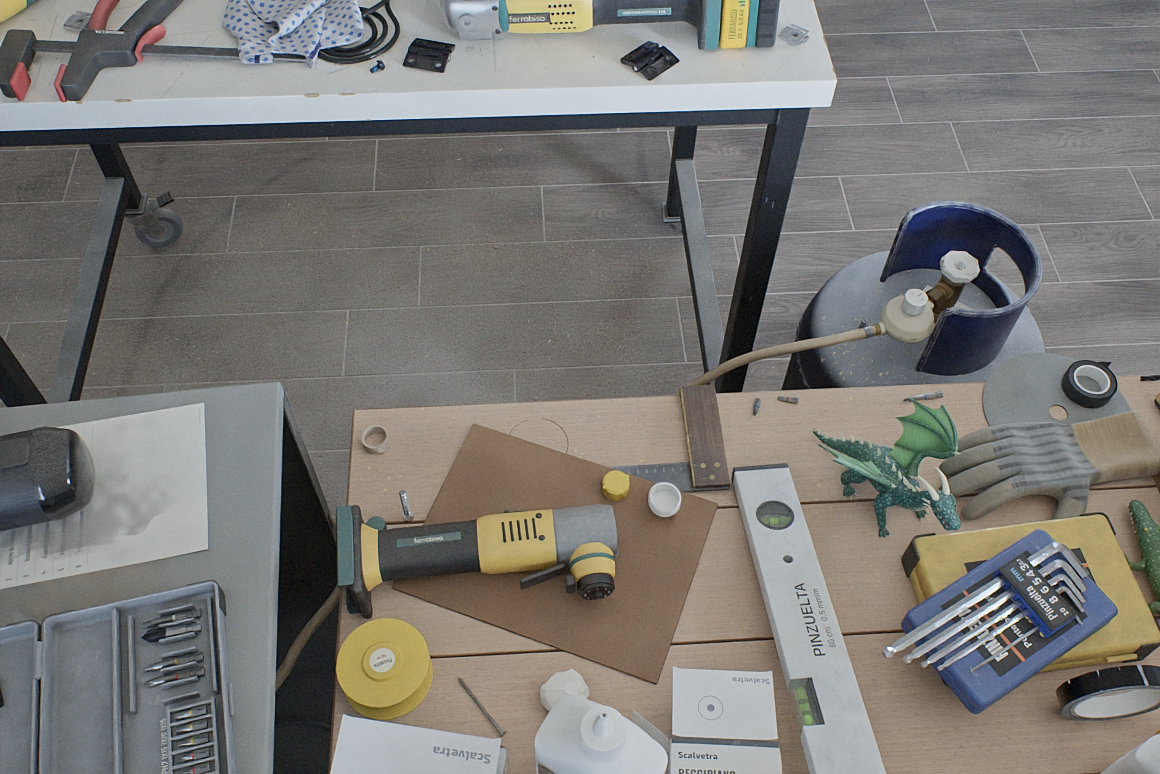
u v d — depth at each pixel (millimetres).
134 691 928
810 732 995
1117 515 1232
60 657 949
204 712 912
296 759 1694
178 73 1258
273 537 1024
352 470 1247
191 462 1068
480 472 1237
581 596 1126
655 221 2454
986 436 1243
